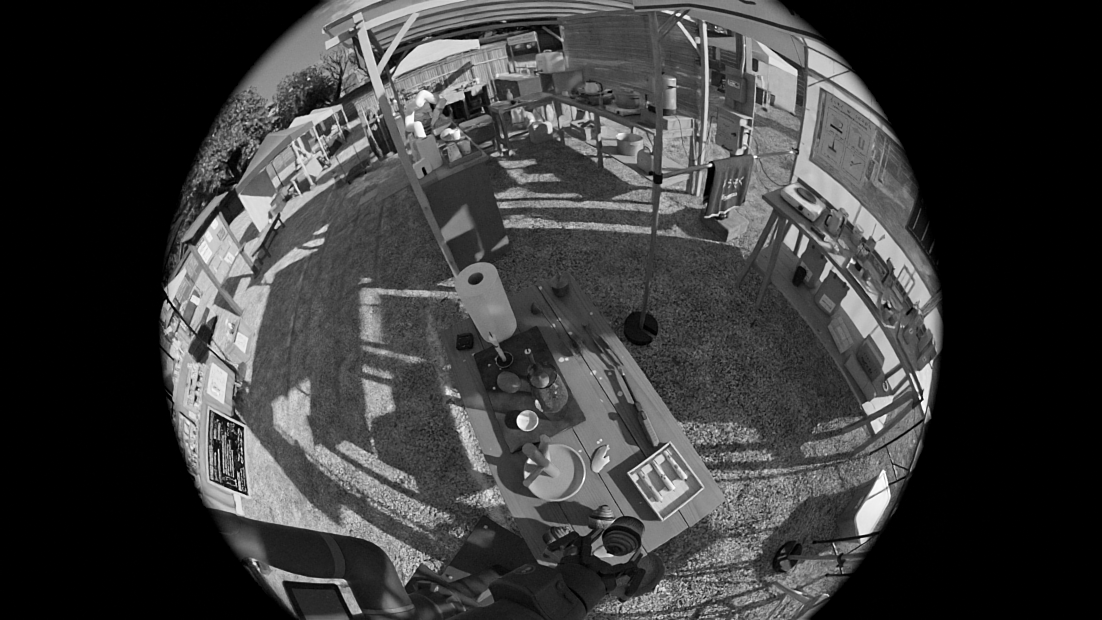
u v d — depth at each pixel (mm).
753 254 1594
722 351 1648
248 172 3756
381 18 596
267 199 5617
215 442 1097
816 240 1025
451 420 1657
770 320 1708
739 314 1790
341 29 559
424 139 1545
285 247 3780
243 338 2367
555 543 313
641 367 1706
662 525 592
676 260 2105
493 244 2219
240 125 5992
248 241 5757
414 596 459
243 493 1145
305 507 1288
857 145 673
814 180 1226
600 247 2275
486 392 881
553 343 945
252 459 1493
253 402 1890
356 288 2497
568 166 3114
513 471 737
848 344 1088
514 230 2539
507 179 3115
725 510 1135
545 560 580
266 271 3515
